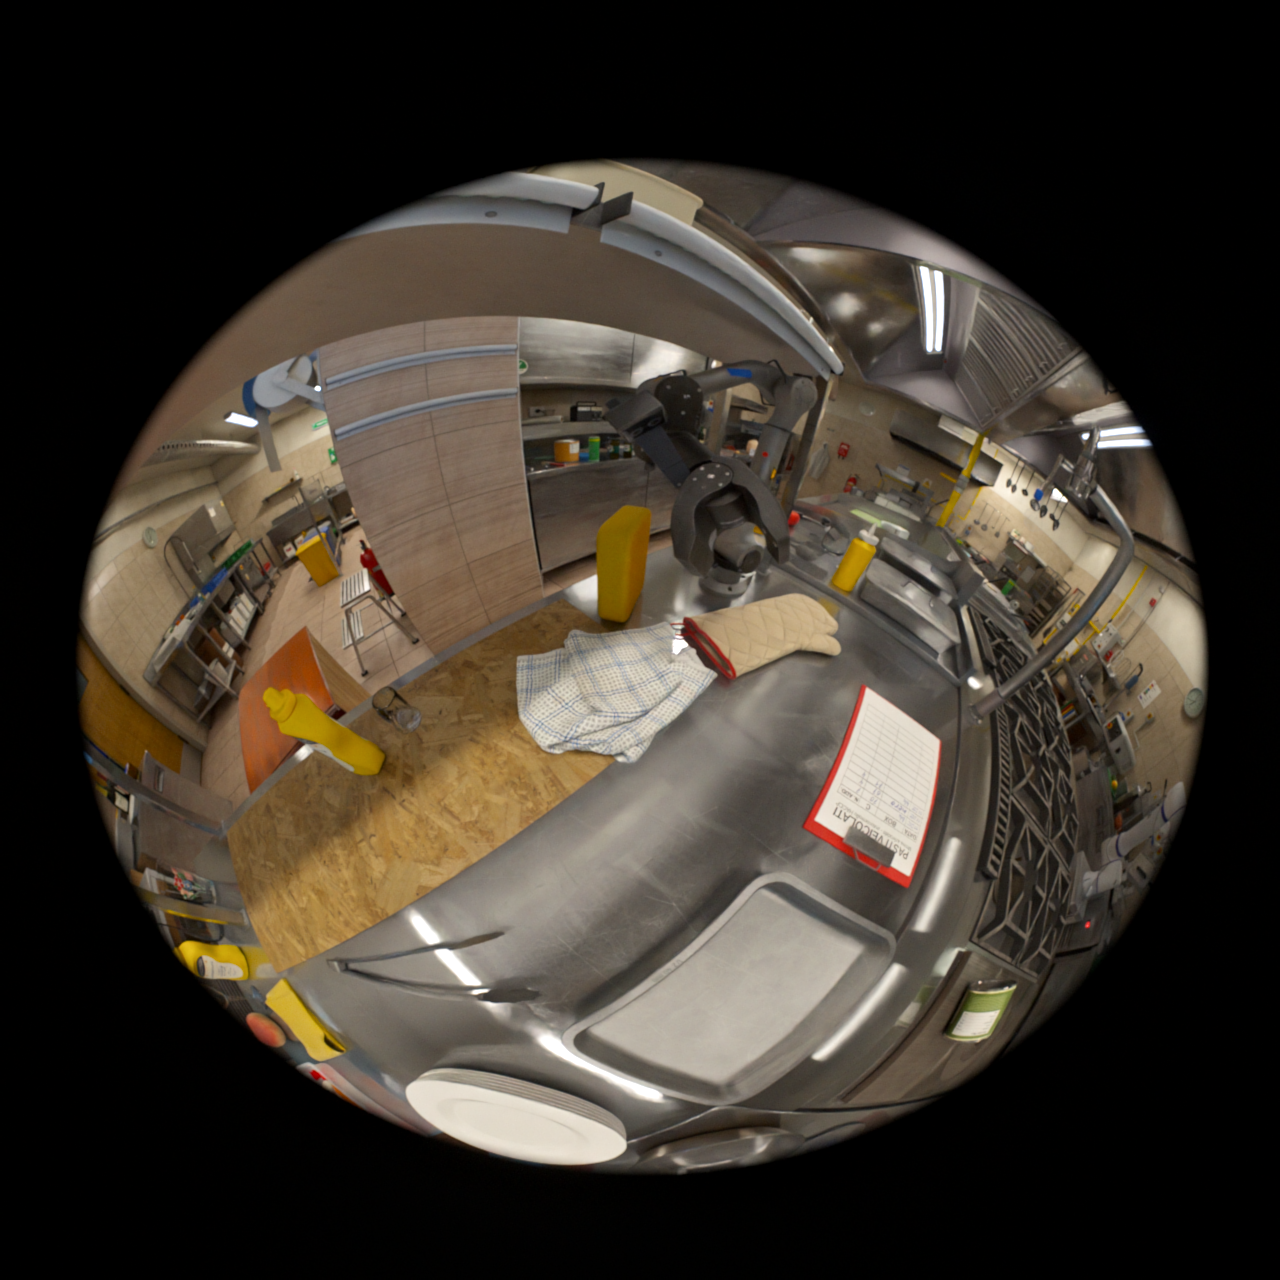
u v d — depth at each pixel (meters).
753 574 0.660
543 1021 0.110
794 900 0.222
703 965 0.178
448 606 1.367
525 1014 0.114
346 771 0.271
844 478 3.745
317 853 0.176
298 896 0.114
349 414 0.382
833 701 0.424
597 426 1.509
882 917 0.188
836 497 1.672
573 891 0.235
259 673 0.469
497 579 1.503
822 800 0.312
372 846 0.216
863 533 0.517
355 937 0.118
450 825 0.262
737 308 0.107
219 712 0.808
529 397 1.291
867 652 0.513
